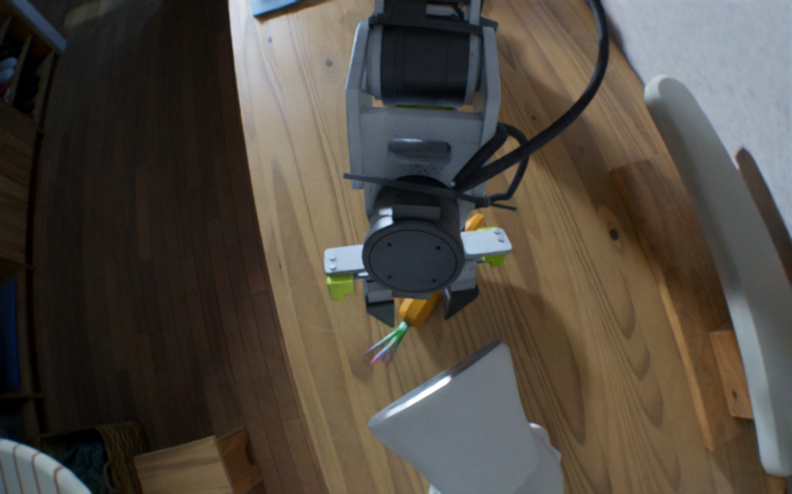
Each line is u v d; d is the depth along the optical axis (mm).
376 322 396
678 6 347
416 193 190
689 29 346
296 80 485
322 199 436
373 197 233
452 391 182
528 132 448
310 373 385
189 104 1552
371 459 358
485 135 192
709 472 323
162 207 1419
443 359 383
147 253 1369
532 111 456
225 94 1552
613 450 344
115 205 1438
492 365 189
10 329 1205
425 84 200
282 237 426
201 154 1474
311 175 445
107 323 1299
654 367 365
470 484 180
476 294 338
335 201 434
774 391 246
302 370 386
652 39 414
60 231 1424
